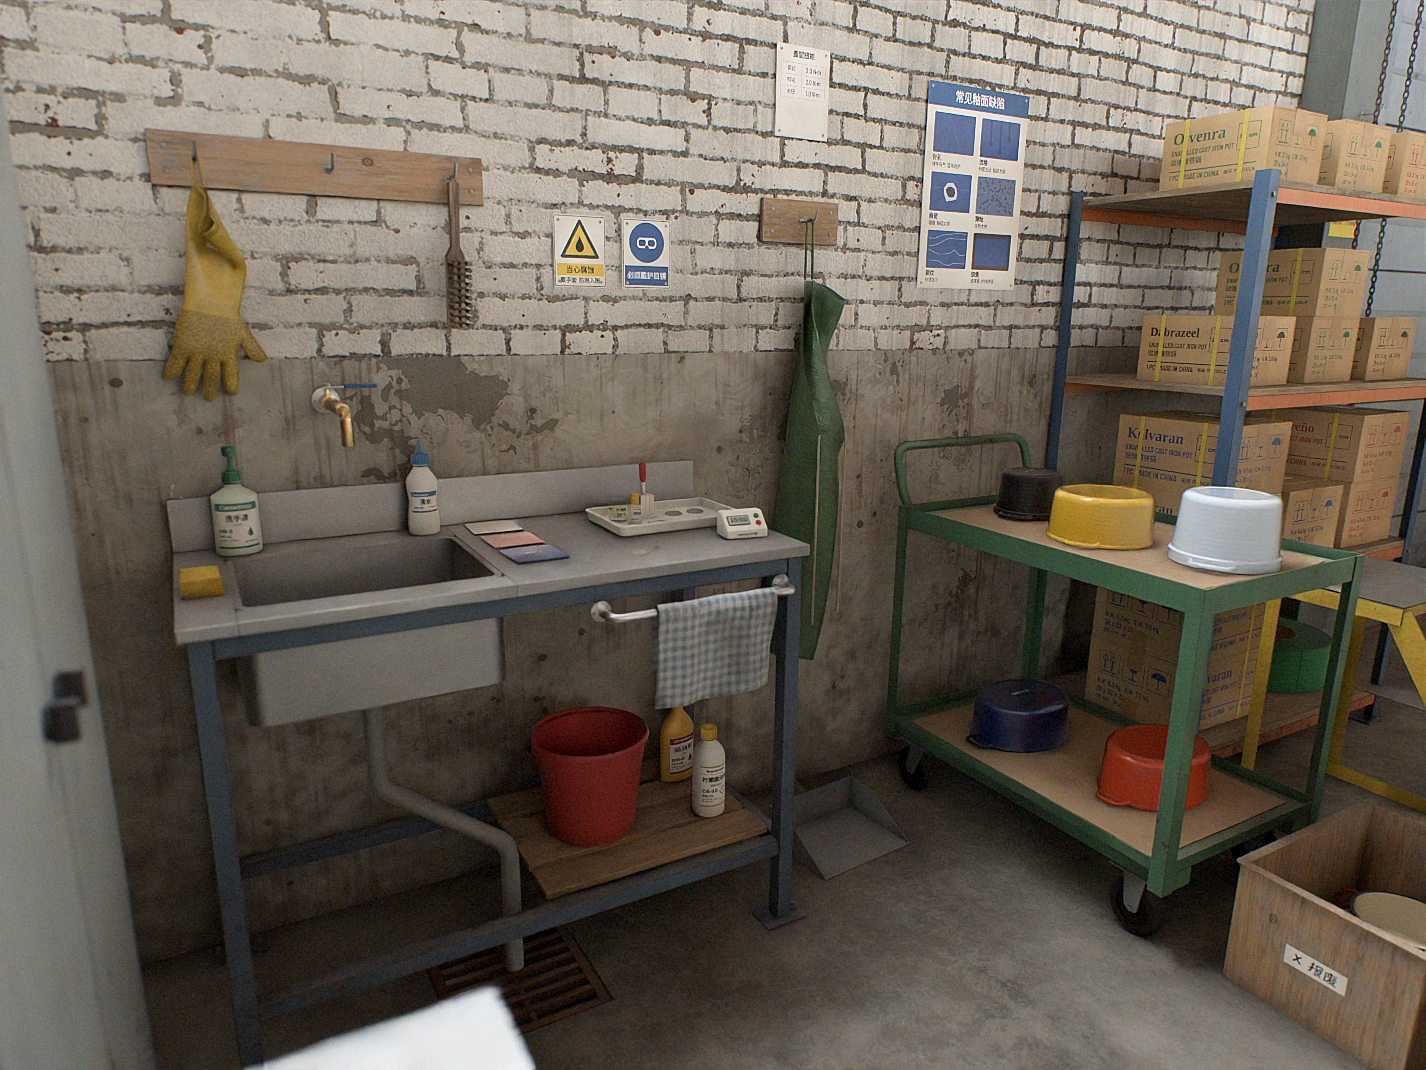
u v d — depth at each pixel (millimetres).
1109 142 2736
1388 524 2935
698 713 2435
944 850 2315
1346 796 2598
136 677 1767
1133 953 1949
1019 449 2817
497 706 2148
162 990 1813
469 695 2108
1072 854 2304
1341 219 2960
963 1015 1772
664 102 2043
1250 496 1950
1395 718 3107
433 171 1820
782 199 2215
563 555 1728
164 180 1609
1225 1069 1652
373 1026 1728
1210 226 3014
